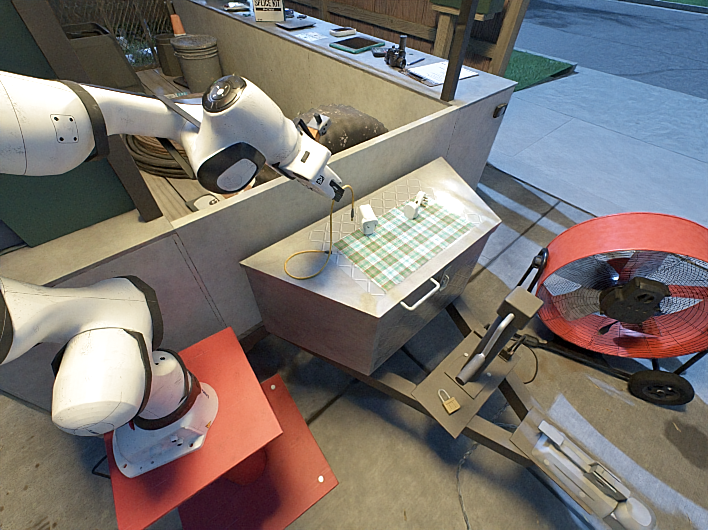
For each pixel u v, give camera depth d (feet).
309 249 2.951
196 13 8.156
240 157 1.580
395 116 4.848
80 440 4.192
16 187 1.929
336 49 5.533
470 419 3.228
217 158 1.566
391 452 4.207
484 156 5.410
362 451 4.205
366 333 2.822
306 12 12.111
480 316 5.693
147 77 8.989
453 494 3.921
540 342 5.227
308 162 1.790
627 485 4.039
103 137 1.339
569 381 4.934
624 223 3.957
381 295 2.618
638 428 4.502
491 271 6.431
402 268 2.820
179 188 5.501
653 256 3.961
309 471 4.002
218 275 2.890
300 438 4.250
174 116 1.683
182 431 2.173
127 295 1.696
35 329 1.299
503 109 4.716
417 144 3.833
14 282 1.317
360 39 5.821
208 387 2.519
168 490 2.126
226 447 2.306
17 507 3.711
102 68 7.155
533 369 5.049
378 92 4.872
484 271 6.426
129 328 1.595
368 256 2.907
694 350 4.163
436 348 5.244
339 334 3.055
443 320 5.613
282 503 3.778
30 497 3.777
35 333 1.306
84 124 1.257
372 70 4.843
